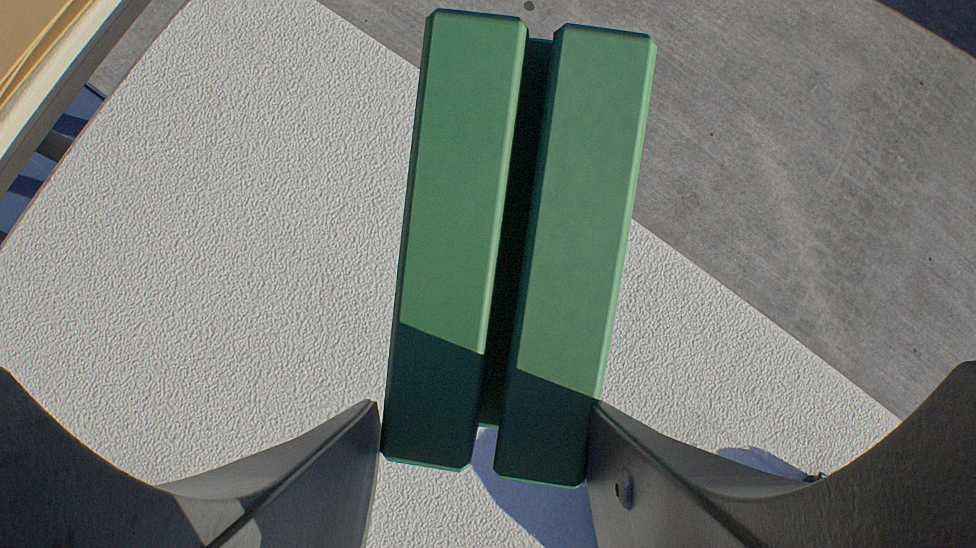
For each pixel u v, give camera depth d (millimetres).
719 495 71
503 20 125
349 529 116
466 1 1166
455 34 125
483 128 128
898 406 1155
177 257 367
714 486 77
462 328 136
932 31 1234
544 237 131
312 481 93
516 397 137
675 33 1189
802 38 1208
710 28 1195
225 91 377
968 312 1183
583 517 369
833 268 1169
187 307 365
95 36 392
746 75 1191
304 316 369
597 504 130
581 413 137
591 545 368
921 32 1231
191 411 360
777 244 1165
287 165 376
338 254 373
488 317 136
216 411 361
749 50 1196
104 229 365
